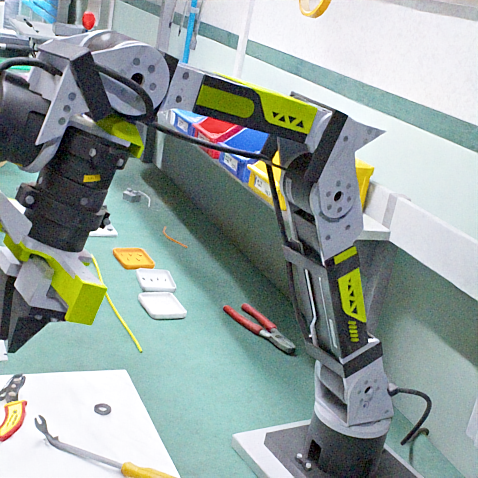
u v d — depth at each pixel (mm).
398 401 1189
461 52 1076
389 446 1053
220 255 1633
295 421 1069
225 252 1656
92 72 551
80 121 597
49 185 598
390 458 967
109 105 573
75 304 560
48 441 916
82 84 551
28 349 1121
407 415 1168
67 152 593
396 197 1108
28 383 1034
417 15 1169
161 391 1079
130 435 965
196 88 614
